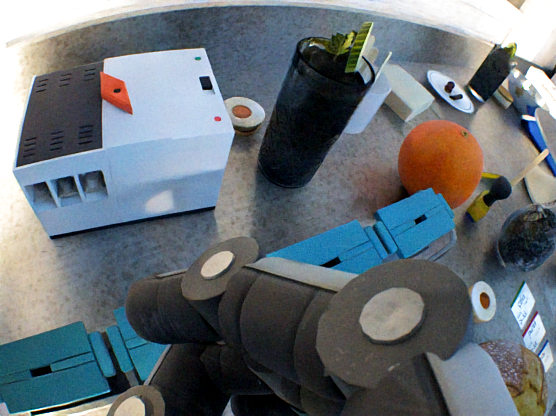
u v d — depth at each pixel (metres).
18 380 0.111
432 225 0.232
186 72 0.245
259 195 0.332
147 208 0.270
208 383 0.072
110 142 0.194
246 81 0.414
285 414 0.079
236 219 0.313
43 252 0.243
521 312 0.353
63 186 0.206
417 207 0.236
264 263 0.054
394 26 0.474
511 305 0.353
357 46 0.217
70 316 0.227
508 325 0.337
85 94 0.210
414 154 0.334
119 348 0.140
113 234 0.272
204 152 0.234
